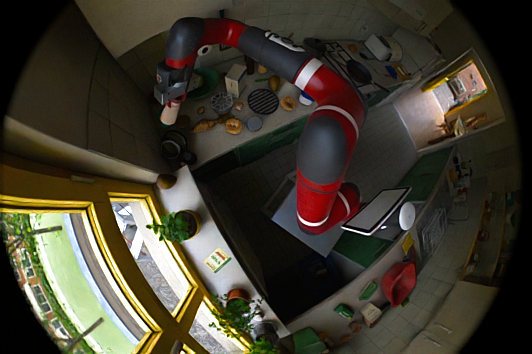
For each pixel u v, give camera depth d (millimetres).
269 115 876
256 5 534
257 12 588
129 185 505
